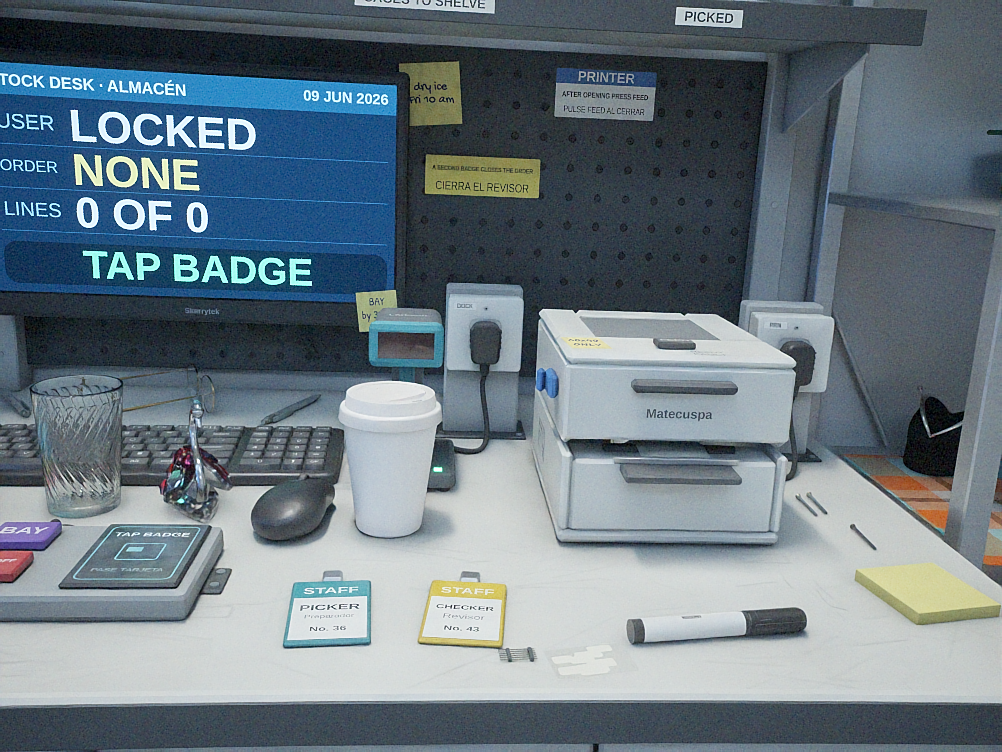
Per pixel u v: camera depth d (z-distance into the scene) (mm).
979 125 1282
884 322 1340
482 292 1095
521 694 607
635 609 723
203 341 1254
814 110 1261
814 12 937
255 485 939
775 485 830
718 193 1256
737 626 683
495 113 1210
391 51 1183
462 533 847
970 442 900
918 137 1280
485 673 628
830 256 1261
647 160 1239
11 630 657
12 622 668
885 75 1257
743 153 1246
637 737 616
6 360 1213
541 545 829
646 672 638
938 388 1370
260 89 1103
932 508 1126
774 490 831
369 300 1172
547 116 1216
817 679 641
